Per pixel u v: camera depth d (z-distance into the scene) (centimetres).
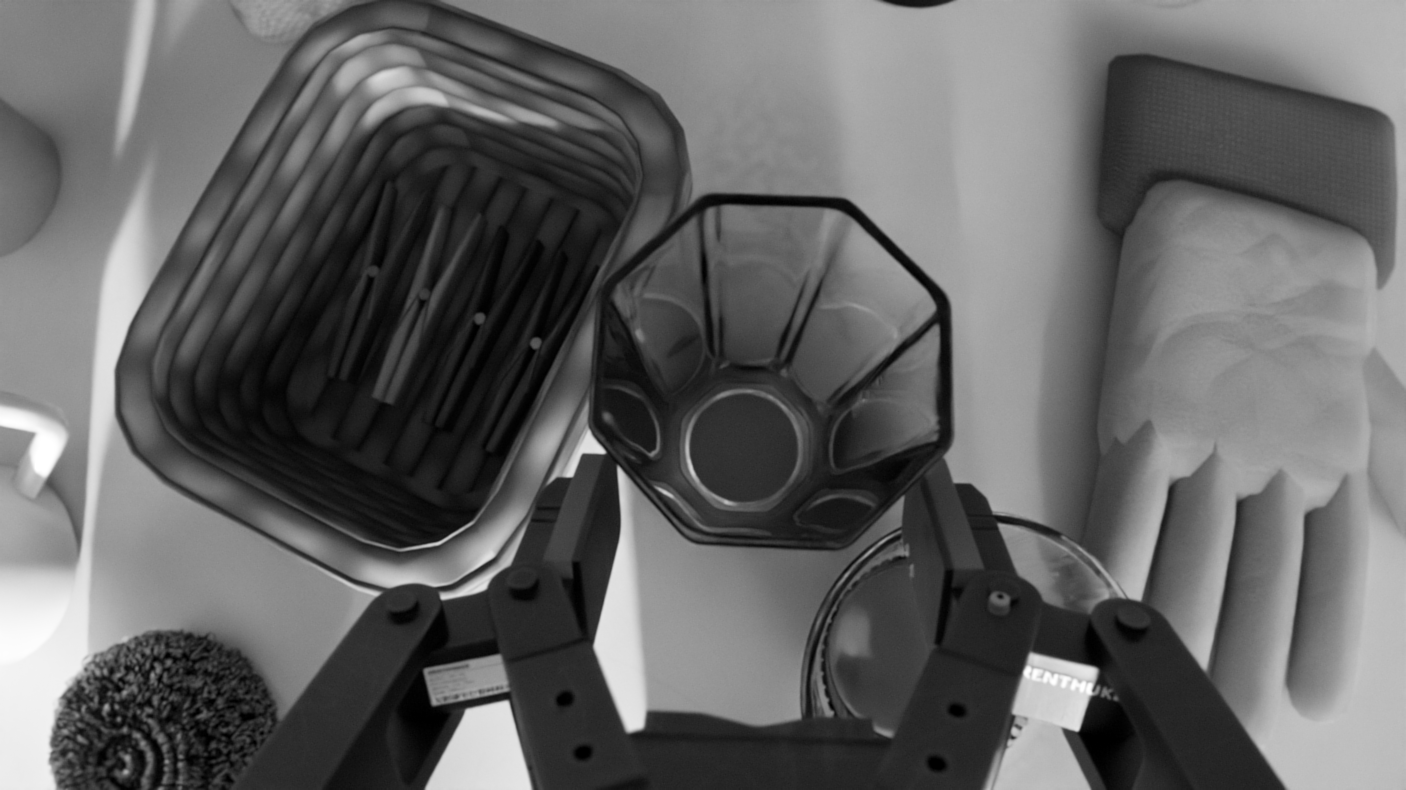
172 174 32.3
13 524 26.0
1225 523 26.4
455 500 28.5
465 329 28.7
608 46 33.0
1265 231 28.3
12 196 29.7
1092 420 29.6
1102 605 12.5
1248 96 30.1
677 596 28.6
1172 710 10.6
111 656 25.7
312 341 29.7
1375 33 32.7
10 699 28.1
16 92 33.4
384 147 29.8
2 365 30.8
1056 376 29.9
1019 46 32.7
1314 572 26.5
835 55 32.7
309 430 29.1
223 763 24.8
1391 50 32.6
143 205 32.0
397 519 25.2
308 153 26.3
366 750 10.9
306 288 28.8
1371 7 33.0
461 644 12.8
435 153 31.1
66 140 32.8
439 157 31.1
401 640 12.3
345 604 28.7
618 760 9.7
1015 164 31.6
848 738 10.7
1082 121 32.0
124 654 25.8
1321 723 27.1
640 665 28.1
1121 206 29.6
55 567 27.6
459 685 13.1
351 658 11.9
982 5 33.1
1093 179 31.5
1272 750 27.0
